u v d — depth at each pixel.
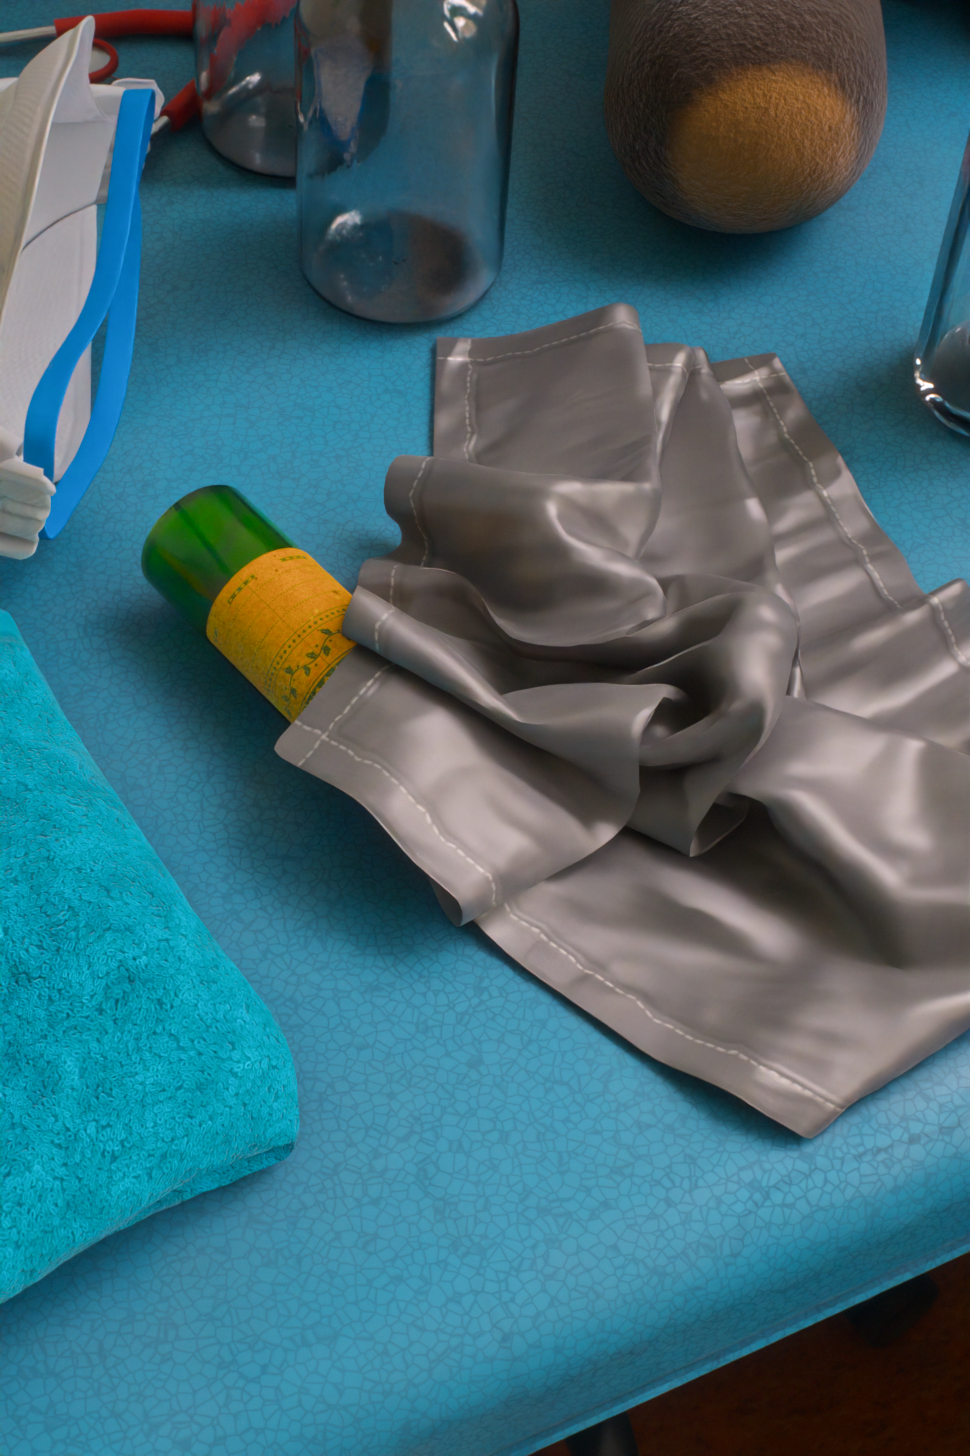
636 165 0.681
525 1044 0.514
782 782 0.531
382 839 0.549
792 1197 0.495
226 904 0.535
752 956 0.529
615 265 0.695
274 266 0.688
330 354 0.663
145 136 0.638
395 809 0.518
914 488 0.637
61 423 0.635
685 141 0.660
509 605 0.586
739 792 0.530
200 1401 0.456
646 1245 0.485
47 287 0.645
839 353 0.673
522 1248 0.481
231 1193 0.486
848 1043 0.504
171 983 0.479
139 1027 0.473
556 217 0.710
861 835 0.527
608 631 0.556
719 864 0.546
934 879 0.523
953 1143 0.508
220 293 0.679
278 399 0.649
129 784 0.557
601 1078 0.509
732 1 0.651
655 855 0.541
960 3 0.803
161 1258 0.475
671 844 0.539
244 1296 0.471
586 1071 0.510
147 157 0.721
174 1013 0.476
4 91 0.566
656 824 0.538
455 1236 0.482
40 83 0.536
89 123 0.632
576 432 0.626
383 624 0.532
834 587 0.607
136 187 0.648
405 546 0.609
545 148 0.733
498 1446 0.496
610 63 0.685
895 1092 0.510
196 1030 0.474
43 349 0.641
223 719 0.571
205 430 0.639
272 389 0.652
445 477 0.589
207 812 0.552
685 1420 1.169
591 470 0.612
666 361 0.644
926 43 0.784
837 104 0.656
